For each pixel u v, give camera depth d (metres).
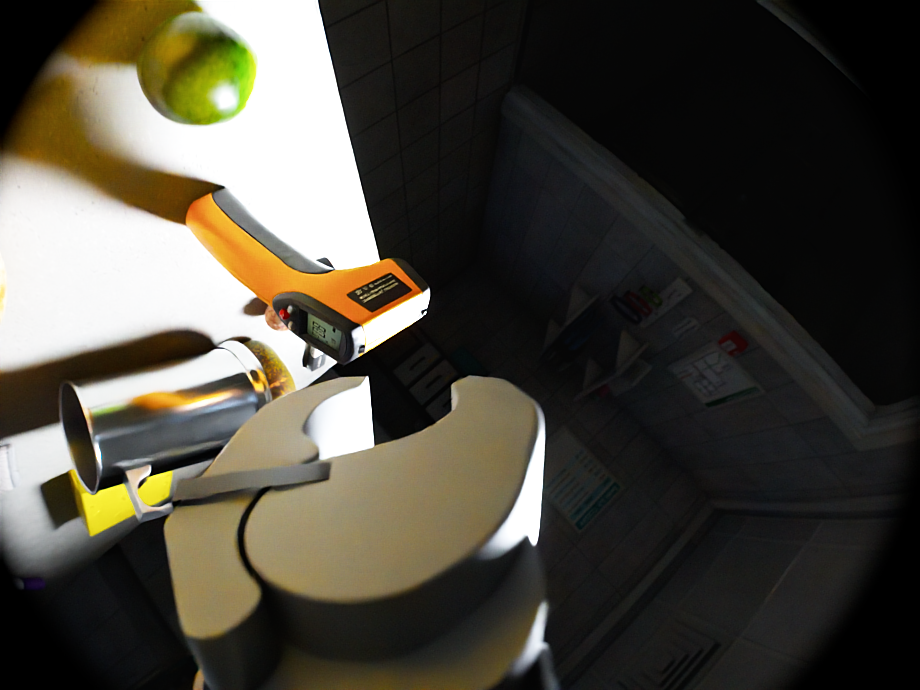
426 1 1.186
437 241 2.556
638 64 2.577
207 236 0.259
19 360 0.248
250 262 0.252
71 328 0.266
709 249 1.622
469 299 3.213
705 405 2.169
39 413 0.294
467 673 0.058
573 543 2.704
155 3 0.165
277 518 0.073
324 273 0.257
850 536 1.661
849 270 3.399
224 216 0.262
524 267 2.777
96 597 2.061
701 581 2.356
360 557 0.064
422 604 0.060
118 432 0.275
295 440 0.100
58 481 0.369
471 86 1.657
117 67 0.175
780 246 2.827
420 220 2.216
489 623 0.066
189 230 0.284
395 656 0.061
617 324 2.372
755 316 1.569
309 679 0.057
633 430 2.936
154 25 0.173
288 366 0.555
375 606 0.057
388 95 1.395
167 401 0.307
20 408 0.275
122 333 0.306
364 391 0.159
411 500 0.078
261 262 0.252
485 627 0.066
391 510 0.075
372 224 1.933
